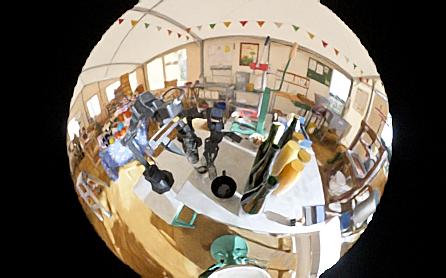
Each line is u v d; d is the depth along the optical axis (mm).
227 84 2450
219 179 428
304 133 748
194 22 1130
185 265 359
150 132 1578
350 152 803
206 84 2451
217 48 2138
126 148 793
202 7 643
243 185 456
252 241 683
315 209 297
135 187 506
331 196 903
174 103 169
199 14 858
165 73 3095
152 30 910
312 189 400
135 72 3394
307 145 666
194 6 570
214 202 385
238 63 2315
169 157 792
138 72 3355
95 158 761
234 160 575
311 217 276
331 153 1687
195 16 907
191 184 443
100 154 500
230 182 431
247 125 846
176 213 458
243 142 699
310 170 503
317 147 1862
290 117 731
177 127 284
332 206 759
